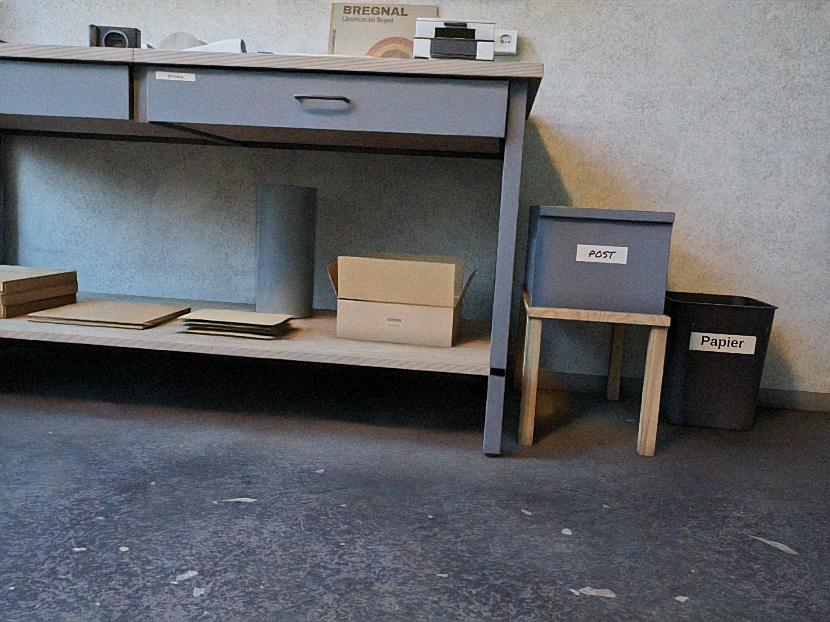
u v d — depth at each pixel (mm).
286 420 1962
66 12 2470
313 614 1059
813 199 2289
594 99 2320
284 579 1150
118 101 1715
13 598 1061
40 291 2128
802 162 2278
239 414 1993
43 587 1093
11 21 2496
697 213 2333
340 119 1663
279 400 2150
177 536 1274
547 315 1804
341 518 1380
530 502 1505
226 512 1379
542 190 2377
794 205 2298
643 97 2303
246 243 2513
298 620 1042
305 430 1887
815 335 2346
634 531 1396
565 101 2330
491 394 1732
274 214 2192
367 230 2460
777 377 2377
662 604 1140
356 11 2347
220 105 1689
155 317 2031
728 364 2064
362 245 2469
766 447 1963
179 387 2232
